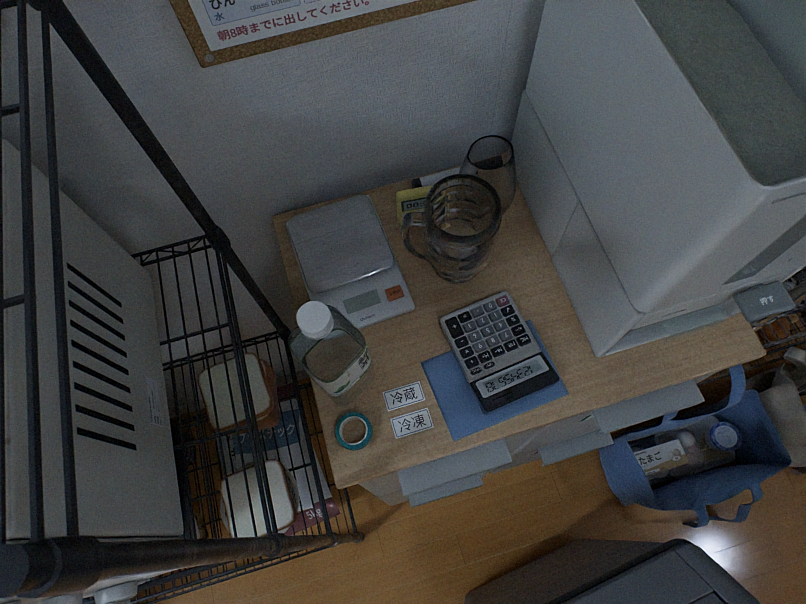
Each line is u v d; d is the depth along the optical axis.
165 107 0.615
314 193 0.836
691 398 0.749
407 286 0.767
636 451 1.394
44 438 0.410
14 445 0.376
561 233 0.712
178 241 0.846
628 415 0.744
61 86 0.555
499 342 0.717
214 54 0.564
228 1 0.516
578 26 0.527
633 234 0.537
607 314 0.645
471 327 0.724
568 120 0.603
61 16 0.436
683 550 0.808
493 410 0.675
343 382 0.616
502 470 1.430
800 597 1.348
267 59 0.597
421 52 0.650
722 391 1.548
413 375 0.718
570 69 0.566
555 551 1.364
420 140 0.796
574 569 1.025
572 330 0.734
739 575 1.372
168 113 0.624
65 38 0.452
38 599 0.435
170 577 0.601
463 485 1.089
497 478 1.483
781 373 1.473
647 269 0.529
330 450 0.686
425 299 0.759
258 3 0.527
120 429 0.527
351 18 0.572
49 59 0.397
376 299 0.743
